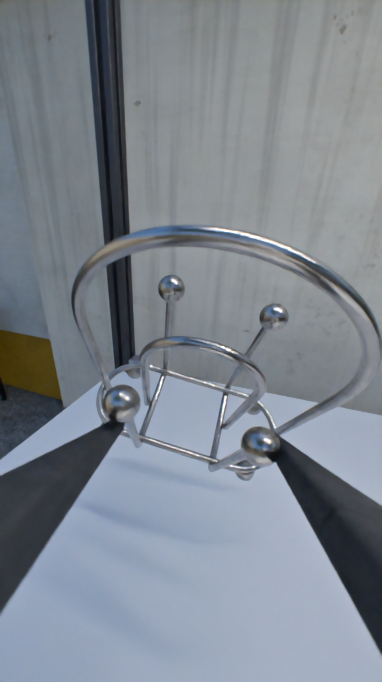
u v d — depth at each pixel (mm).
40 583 225
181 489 320
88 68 612
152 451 377
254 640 197
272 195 584
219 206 630
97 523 276
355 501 68
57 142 709
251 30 491
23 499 58
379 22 432
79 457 82
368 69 458
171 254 719
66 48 611
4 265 1584
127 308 547
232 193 610
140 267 768
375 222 538
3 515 53
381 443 411
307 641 198
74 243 816
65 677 176
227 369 799
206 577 235
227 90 539
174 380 577
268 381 766
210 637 198
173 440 400
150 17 535
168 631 200
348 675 182
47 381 1881
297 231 594
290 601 220
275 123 533
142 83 586
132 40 561
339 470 357
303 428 439
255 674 181
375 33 438
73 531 268
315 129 515
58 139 704
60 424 424
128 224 497
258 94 524
